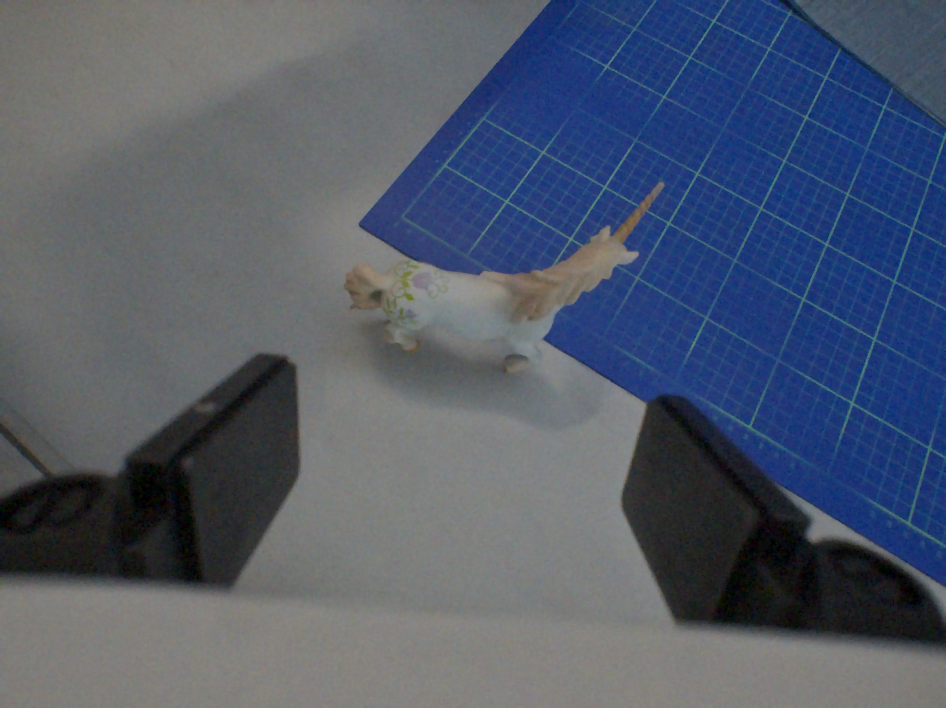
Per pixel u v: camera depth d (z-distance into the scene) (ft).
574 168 0.999
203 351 0.822
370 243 0.915
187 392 0.798
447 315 0.645
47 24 1.025
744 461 0.231
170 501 0.186
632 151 1.026
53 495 0.169
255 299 0.860
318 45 1.065
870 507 0.816
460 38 1.104
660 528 0.277
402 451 0.794
